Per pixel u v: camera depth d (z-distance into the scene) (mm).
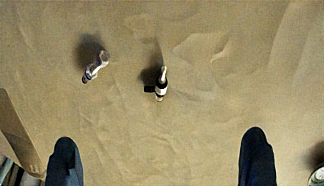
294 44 280
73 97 497
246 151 219
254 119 380
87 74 406
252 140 223
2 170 2723
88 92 470
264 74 324
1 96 630
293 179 446
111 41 376
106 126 520
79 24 374
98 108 491
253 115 376
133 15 336
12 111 657
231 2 281
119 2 329
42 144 718
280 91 331
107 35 371
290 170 431
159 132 474
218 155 463
